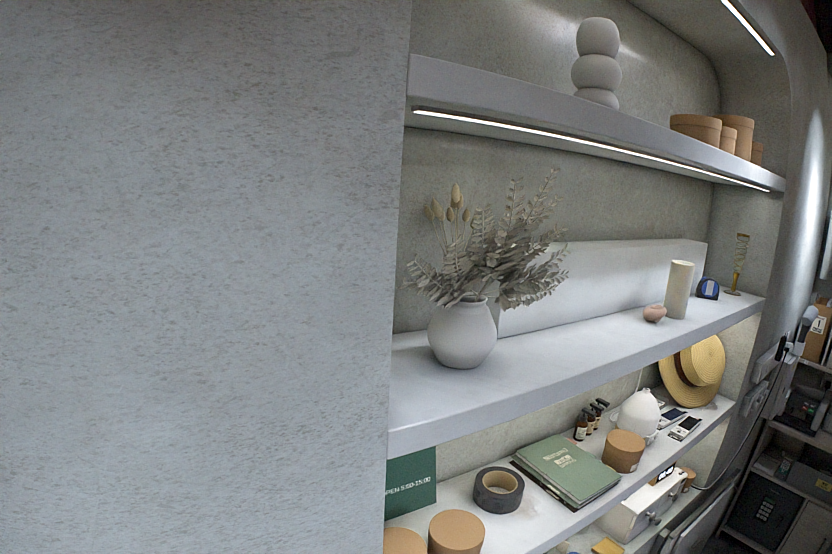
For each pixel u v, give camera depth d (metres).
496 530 0.818
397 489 0.843
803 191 1.342
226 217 0.352
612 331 0.877
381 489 0.515
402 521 0.835
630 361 0.762
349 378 0.453
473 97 0.449
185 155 0.322
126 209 0.307
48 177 0.267
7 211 0.254
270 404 0.412
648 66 1.032
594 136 0.593
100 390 0.322
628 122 0.600
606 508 0.903
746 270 1.307
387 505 0.833
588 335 0.848
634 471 1.002
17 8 0.216
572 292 0.894
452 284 0.584
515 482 0.914
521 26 0.787
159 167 0.314
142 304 0.329
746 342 1.312
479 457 1.017
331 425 0.455
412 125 0.694
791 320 1.654
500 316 0.796
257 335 0.390
